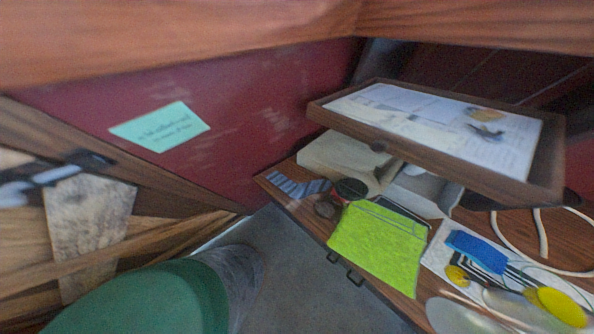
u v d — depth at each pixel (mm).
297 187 467
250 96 280
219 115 270
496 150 216
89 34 106
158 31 125
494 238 366
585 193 439
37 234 246
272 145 469
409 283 302
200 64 195
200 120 254
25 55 98
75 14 98
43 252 277
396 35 229
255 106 306
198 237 683
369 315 674
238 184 527
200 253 556
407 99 336
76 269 343
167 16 122
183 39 137
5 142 145
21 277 270
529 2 148
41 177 172
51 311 405
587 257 337
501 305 261
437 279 313
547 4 143
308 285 749
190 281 333
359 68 353
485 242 336
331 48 316
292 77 309
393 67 457
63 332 276
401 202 418
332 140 506
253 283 587
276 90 309
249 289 522
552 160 193
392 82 401
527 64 354
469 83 438
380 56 358
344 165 426
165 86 190
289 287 745
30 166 167
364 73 372
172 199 391
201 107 239
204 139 289
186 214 493
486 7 165
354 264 333
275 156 542
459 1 173
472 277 312
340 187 347
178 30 131
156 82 181
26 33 93
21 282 278
